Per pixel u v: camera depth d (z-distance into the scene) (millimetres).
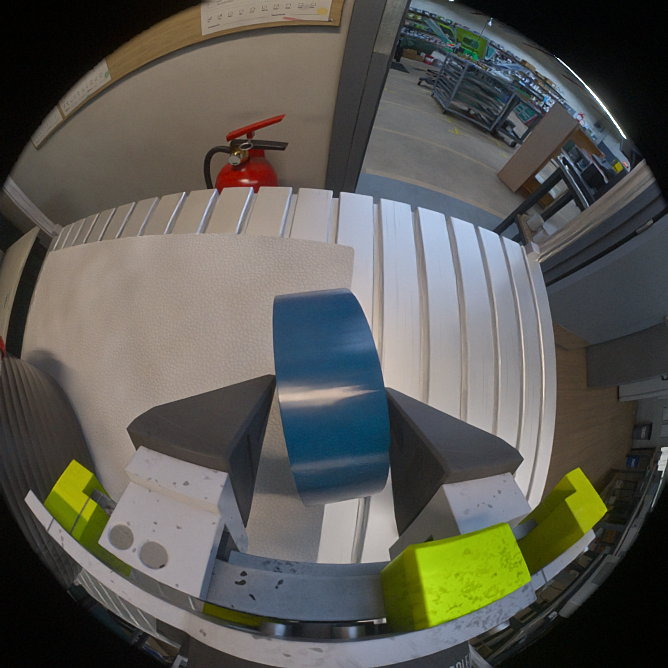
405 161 1347
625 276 354
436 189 1313
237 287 204
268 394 81
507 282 245
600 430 1136
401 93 1741
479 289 236
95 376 170
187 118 294
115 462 156
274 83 250
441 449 50
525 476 199
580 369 1201
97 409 164
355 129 361
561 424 1089
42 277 174
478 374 216
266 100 292
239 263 209
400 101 1653
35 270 547
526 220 998
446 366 214
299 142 414
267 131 377
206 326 195
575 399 1143
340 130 367
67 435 119
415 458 60
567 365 1184
